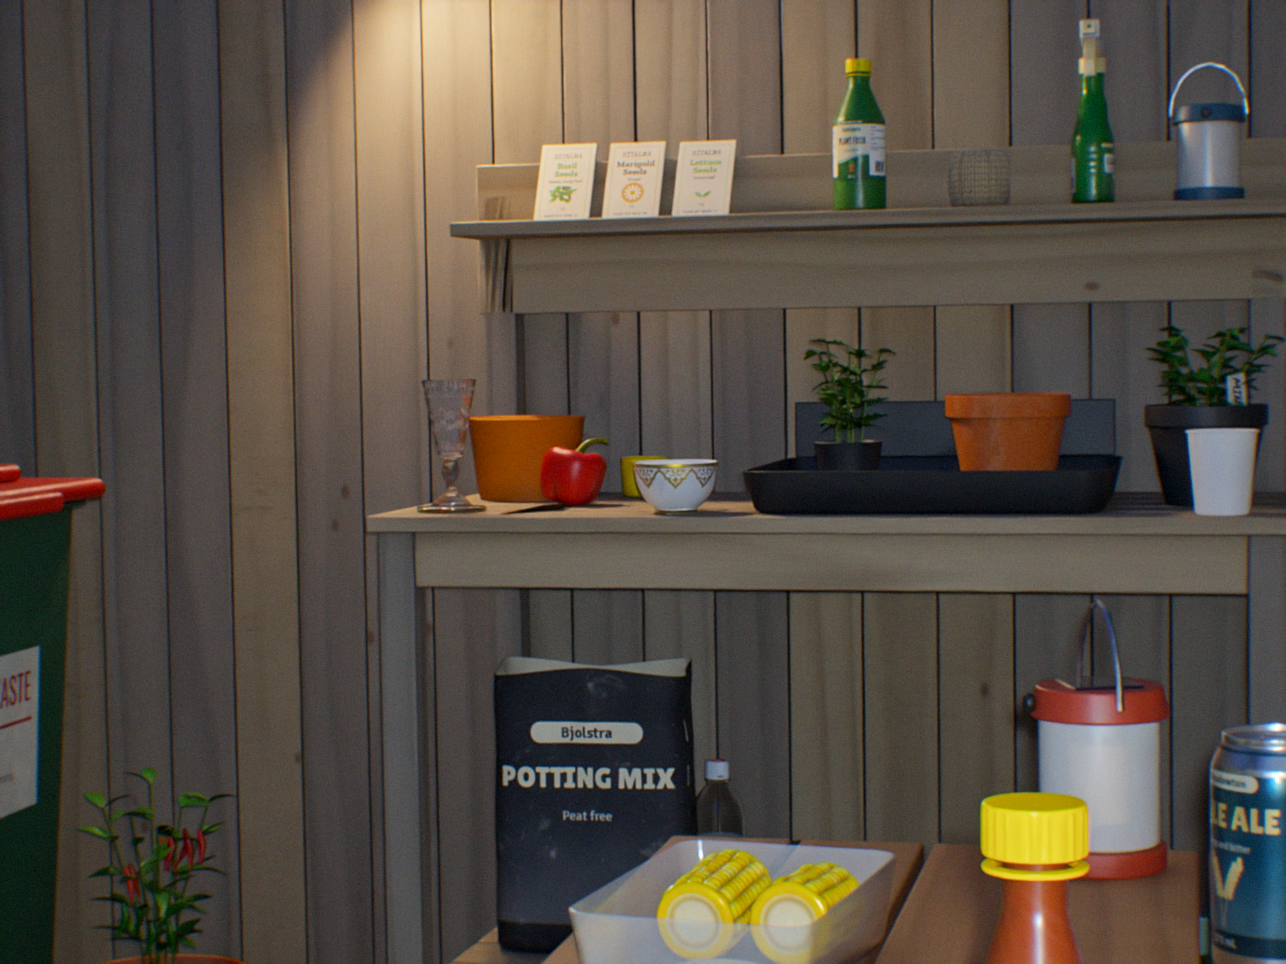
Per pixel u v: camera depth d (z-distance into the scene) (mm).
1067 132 3137
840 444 2838
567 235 3183
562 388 3322
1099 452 3020
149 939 3153
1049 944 743
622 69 3275
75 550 3515
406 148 3357
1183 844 3156
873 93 3196
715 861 1352
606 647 3328
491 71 3323
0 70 3498
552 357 3323
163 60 3435
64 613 2669
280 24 3391
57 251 3494
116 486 3492
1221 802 1247
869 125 3055
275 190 3407
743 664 3283
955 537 2724
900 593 3227
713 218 3083
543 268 3262
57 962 3561
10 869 2572
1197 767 3146
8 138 3501
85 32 3463
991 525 2691
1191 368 2850
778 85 3225
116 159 3462
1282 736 1261
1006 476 2717
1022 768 3200
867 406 3082
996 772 3209
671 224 3097
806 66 3215
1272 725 1282
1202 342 3113
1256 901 1233
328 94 3380
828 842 1636
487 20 3317
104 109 3462
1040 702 1530
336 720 3432
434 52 3338
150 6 3437
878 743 3246
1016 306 3166
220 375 3443
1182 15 3095
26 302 3509
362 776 3428
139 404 3476
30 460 3523
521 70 3310
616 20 3273
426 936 2921
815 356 3235
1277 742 1230
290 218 3412
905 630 3228
